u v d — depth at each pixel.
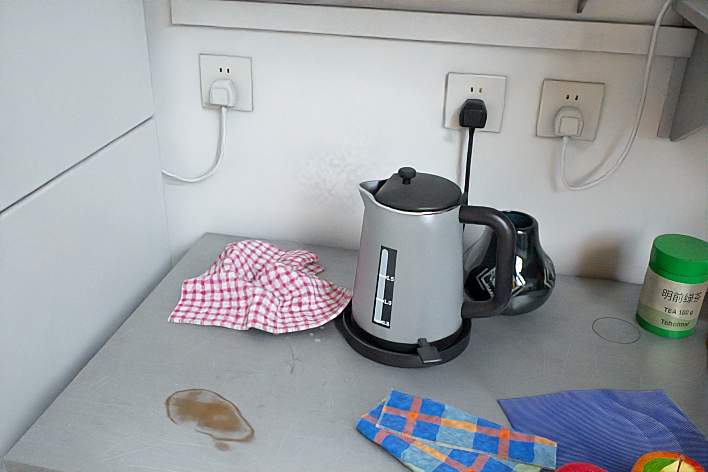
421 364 0.900
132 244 1.091
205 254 1.164
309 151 1.150
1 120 0.765
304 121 1.128
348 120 1.112
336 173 1.158
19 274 0.826
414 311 0.880
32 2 0.793
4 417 0.829
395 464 0.754
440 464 0.743
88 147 0.939
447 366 0.910
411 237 0.845
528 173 1.091
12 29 0.765
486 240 0.986
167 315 0.999
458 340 0.930
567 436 0.798
